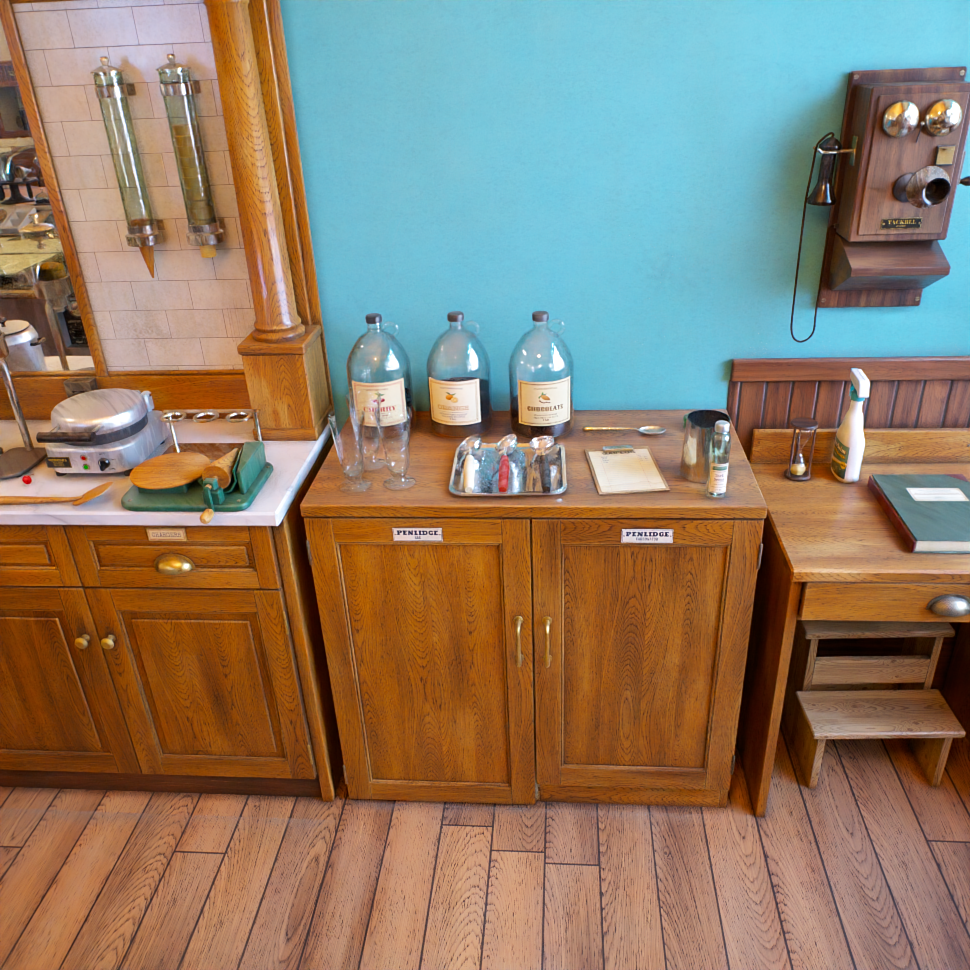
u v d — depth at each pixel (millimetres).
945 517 1927
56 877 2142
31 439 2254
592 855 2135
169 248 2122
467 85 1934
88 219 2103
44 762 2303
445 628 2023
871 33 1826
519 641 1964
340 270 2157
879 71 1841
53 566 1999
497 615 1993
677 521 1830
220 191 2047
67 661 2127
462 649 2048
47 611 2064
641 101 1922
